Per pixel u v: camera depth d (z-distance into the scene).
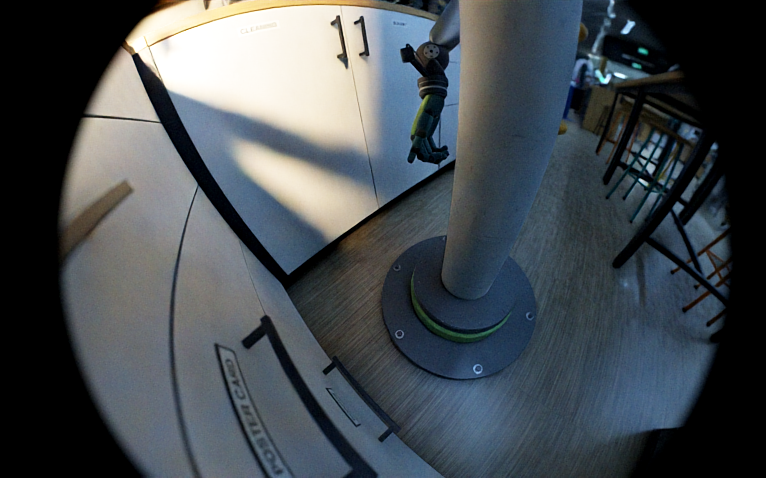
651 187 0.550
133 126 0.091
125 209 0.069
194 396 0.061
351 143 0.598
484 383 0.438
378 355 0.533
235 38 0.204
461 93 0.200
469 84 0.174
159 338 0.062
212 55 0.195
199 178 0.317
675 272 0.441
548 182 1.076
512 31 0.099
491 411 0.383
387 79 0.546
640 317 0.404
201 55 0.177
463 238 0.340
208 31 0.154
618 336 0.400
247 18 0.190
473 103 0.185
